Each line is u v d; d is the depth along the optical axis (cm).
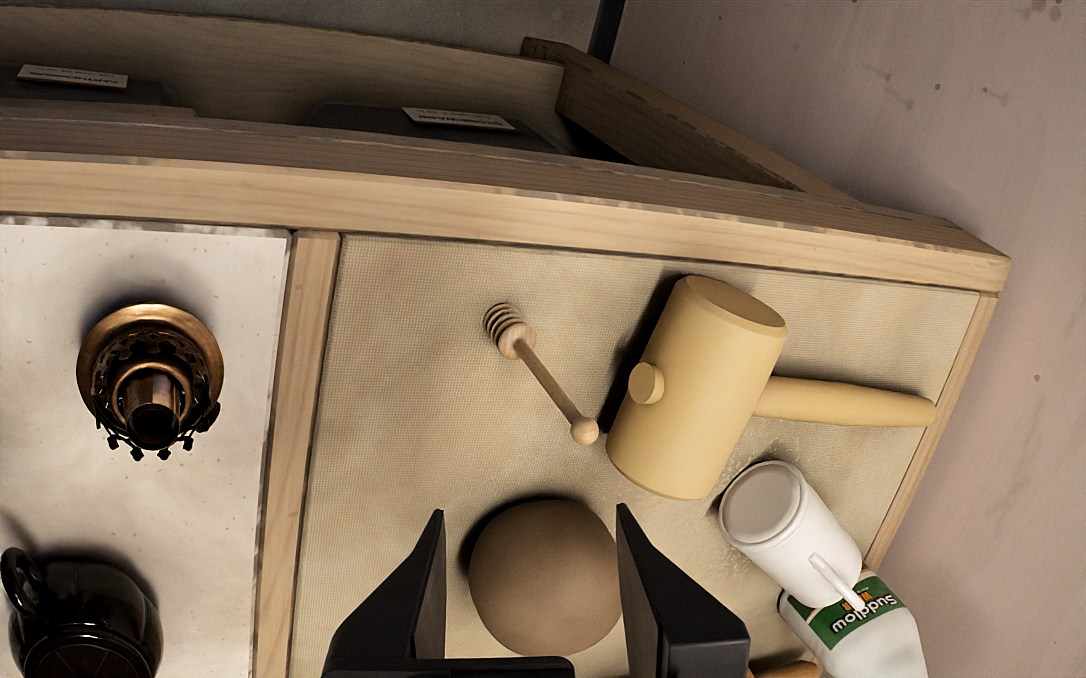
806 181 79.4
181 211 40.0
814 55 89.4
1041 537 63.8
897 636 64.7
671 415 49.6
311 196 42.3
